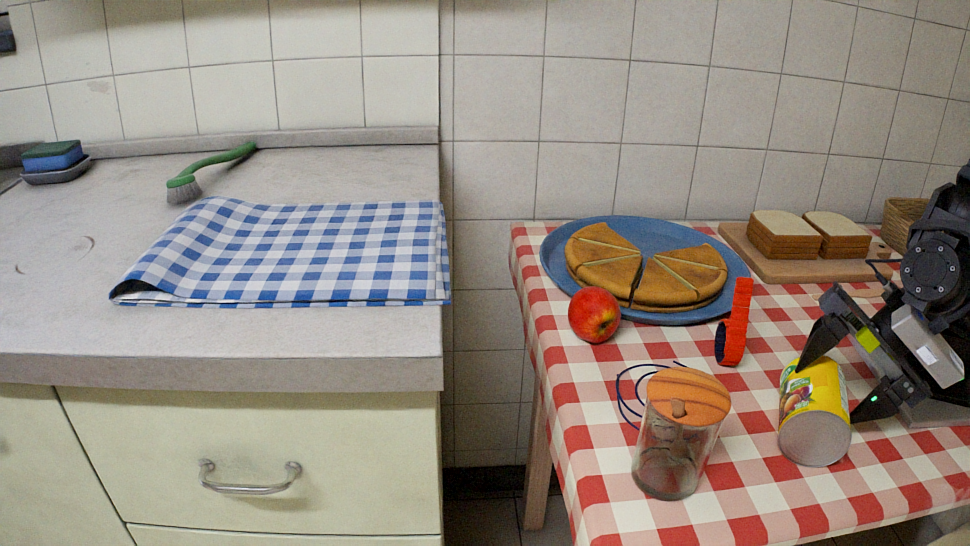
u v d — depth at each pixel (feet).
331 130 3.144
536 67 3.116
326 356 1.568
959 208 1.544
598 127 3.310
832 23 3.043
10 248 2.075
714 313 2.478
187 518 1.996
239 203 2.330
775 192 3.590
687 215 3.631
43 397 1.671
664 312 2.587
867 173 3.559
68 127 2.996
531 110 3.236
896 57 3.154
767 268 2.891
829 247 2.969
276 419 1.761
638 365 2.261
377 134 3.174
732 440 1.905
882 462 1.766
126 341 1.569
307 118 3.135
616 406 2.067
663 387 1.591
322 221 2.269
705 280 2.666
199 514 1.985
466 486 4.697
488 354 4.056
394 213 2.330
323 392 1.718
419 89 3.108
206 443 1.800
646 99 3.242
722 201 3.598
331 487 1.932
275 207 2.395
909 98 3.297
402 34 2.953
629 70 3.152
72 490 1.906
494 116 3.239
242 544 2.085
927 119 3.376
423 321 1.718
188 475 1.875
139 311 1.710
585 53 3.092
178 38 2.836
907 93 3.279
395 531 2.075
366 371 1.590
